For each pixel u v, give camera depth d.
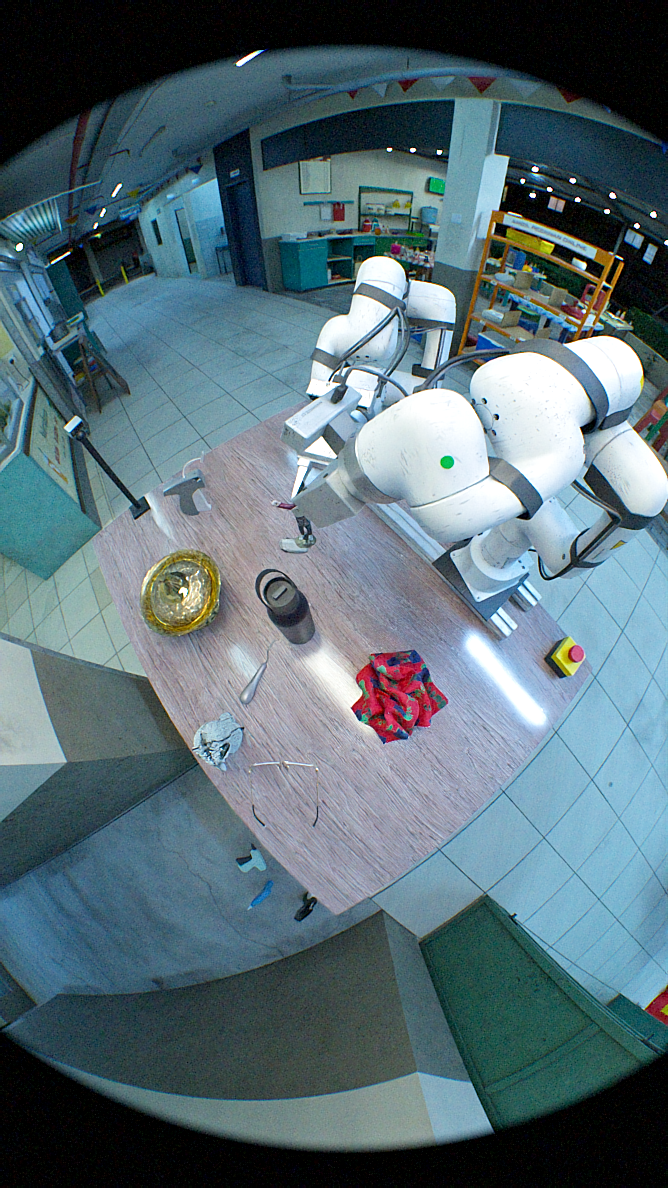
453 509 0.216
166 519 0.791
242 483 0.830
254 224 2.106
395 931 0.856
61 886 0.840
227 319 2.801
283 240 2.347
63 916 0.733
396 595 0.717
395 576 0.733
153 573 0.627
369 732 0.613
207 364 2.338
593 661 1.401
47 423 1.347
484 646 0.676
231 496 0.814
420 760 0.592
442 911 0.974
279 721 0.619
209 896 0.984
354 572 0.735
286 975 0.708
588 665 0.655
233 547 0.758
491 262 2.683
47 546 1.399
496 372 0.186
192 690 0.636
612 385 0.168
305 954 0.844
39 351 1.179
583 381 0.169
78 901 0.823
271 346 2.416
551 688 0.639
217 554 0.751
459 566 0.686
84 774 0.482
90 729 0.520
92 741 0.501
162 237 3.382
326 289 3.174
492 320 1.772
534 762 1.235
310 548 0.757
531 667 0.657
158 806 1.142
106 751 0.524
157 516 0.796
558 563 0.409
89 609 1.483
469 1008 0.379
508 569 0.604
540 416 0.184
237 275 3.270
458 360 0.225
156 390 2.225
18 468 0.943
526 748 0.593
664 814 1.021
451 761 0.590
